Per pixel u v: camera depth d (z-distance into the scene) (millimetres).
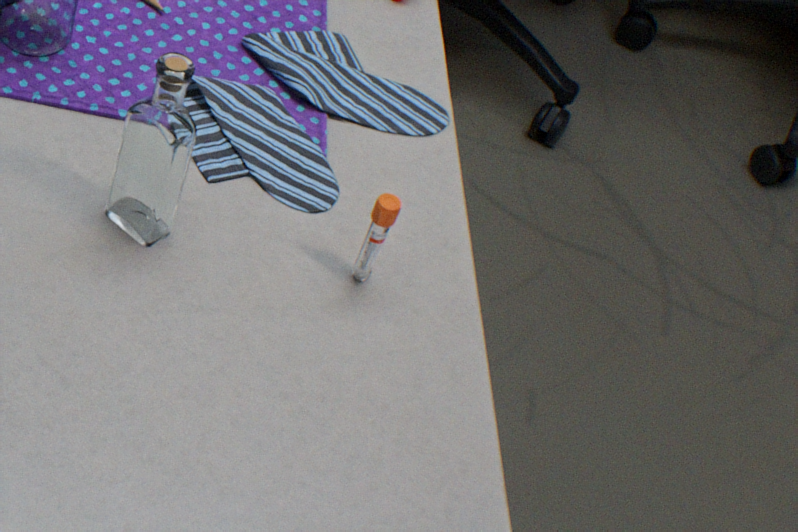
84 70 1219
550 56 2533
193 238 1107
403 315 1078
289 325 1059
